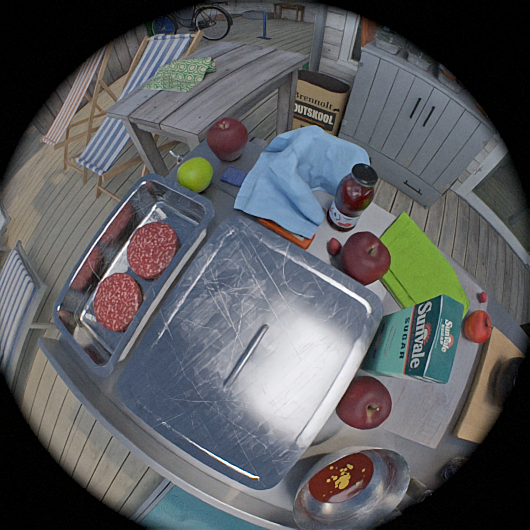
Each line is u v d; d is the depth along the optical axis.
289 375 0.291
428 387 0.333
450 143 0.890
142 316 0.314
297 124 1.479
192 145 0.654
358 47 1.316
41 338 0.304
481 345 0.349
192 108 0.581
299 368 0.293
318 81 1.253
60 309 0.321
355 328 0.307
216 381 0.289
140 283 0.395
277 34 2.536
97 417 0.269
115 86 2.120
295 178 0.362
